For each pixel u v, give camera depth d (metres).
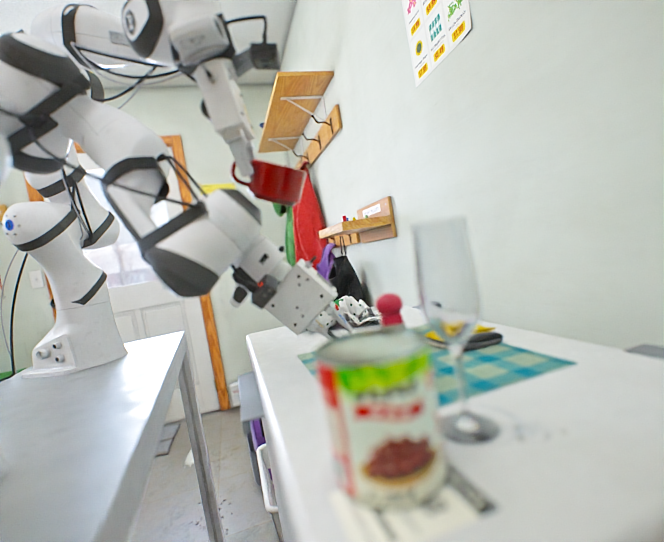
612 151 0.538
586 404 0.363
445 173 0.931
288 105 1.775
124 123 0.565
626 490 0.246
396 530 0.244
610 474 0.263
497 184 0.767
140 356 0.812
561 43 0.584
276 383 0.578
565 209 0.627
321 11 1.560
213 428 2.332
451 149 0.891
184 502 1.618
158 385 0.563
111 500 0.279
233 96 0.503
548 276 0.685
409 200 1.127
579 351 0.502
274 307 0.619
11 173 2.246
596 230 0.582
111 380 0.642
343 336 0.348
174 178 2.510
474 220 0.856
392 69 1.089
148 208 0.577
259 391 0.588
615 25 0.506
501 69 0.706
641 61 0.484
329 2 1.460
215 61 0.514
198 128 2.549
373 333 0.347
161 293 2.494
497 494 0.262
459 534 0.233
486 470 0.289
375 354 0.277
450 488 0.275
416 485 0.260
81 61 0.672
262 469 1.314
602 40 0.525
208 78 0.489
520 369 0.471
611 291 0.576
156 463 2.006
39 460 0.369
